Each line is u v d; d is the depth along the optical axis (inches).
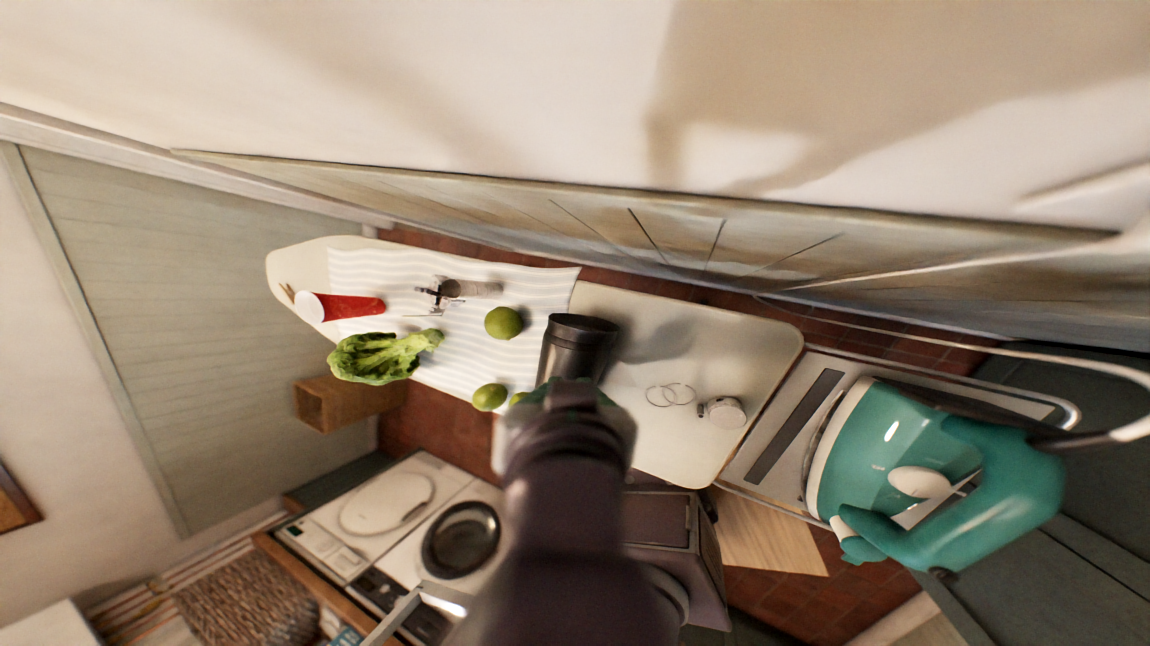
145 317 43.36
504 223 20.60
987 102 3.29
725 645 50.30
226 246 47.63
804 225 7.74
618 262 35.84
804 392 13.11
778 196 7.01
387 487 68.15
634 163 6.75
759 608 56.84
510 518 4.04
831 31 2.84
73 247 36.31
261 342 56.84
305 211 54.63
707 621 14.77
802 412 13.25
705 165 6.16
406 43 4.22
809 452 13.37
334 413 64.06
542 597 2.13
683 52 3.43
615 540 3.33
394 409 85.31
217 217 45.54
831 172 5.44
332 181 17.00
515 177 9.68
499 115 5.77
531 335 17.06
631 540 16.40
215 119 9.85
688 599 14.62
